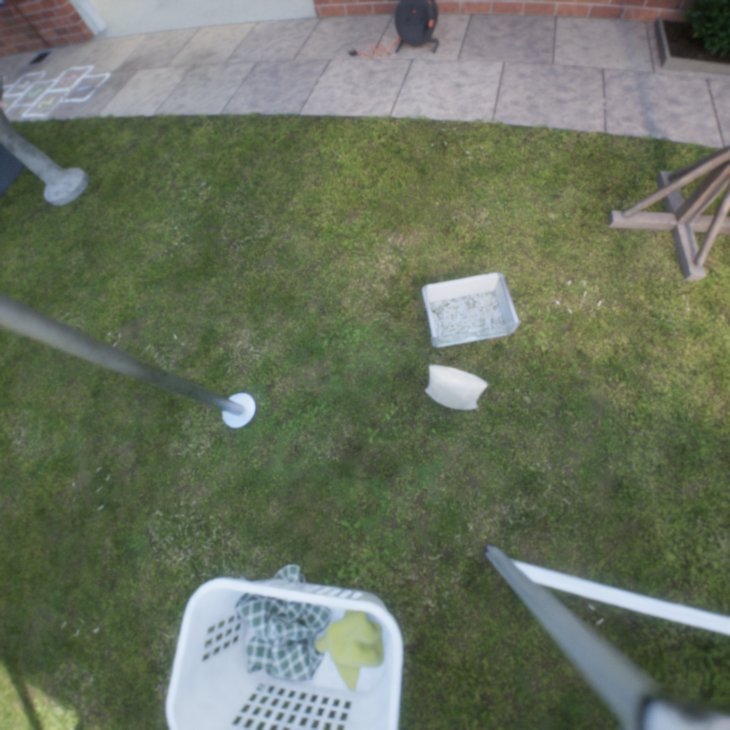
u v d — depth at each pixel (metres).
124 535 1.157
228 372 1.346
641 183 1.427
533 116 1.681
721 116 1.541
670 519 0.965
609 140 1.557
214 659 0.864
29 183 2.074
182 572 1.081
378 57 2.067
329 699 0.874
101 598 1.085
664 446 1.042
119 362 0.736
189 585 1.071
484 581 0.975
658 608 0.731
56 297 1.637
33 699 0.989
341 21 2.325
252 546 1.093
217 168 1.836
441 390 1.026
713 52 1.588
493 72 1.864
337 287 1.429
